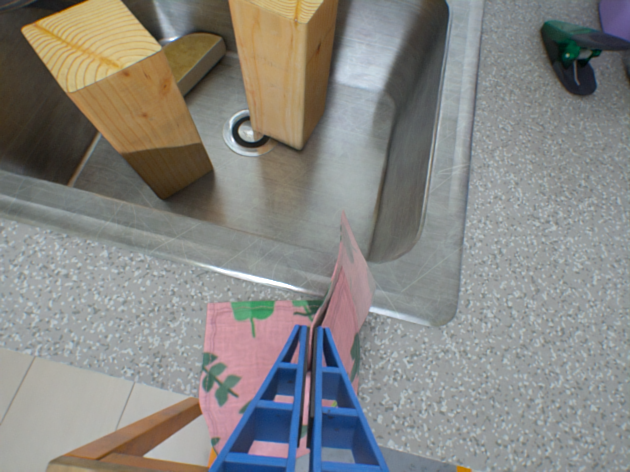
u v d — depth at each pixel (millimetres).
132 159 363
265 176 483
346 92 548
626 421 246
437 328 259
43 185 272
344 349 144
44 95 395
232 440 69
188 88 517
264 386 84
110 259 258
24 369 1023
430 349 253
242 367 237
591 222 302
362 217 473
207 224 271
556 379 252
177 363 236
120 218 267
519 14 391
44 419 982
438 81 354
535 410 244
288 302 256
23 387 1006
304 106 415
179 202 460
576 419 244
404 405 238
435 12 412
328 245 454
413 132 400
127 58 282
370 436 74
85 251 258
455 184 301
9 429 968
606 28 384
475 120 332
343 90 549
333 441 83
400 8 432
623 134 340
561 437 239
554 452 235
